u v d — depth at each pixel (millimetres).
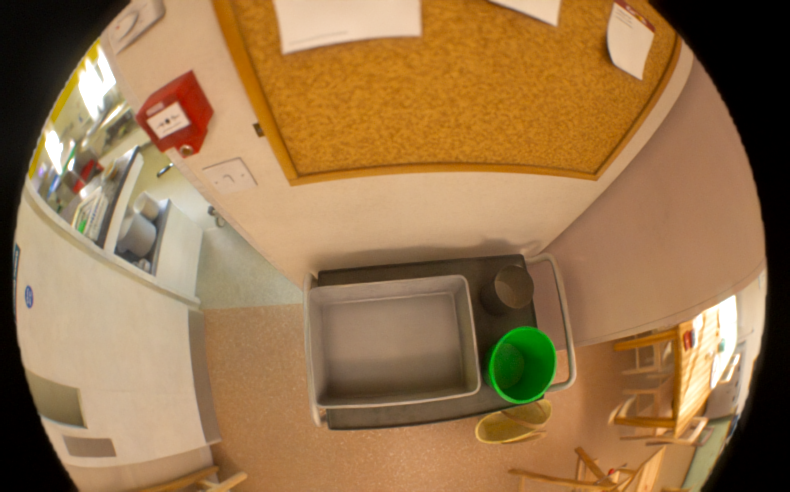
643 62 148
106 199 743
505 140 406
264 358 1537
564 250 804
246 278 1690
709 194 183
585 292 701
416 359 749
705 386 645
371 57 254
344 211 620
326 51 236
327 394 710
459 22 201
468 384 682
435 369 740
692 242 265
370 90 306
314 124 352
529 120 354
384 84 298
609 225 559
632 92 226
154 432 780
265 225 631
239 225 690
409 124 373
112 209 771
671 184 300
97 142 1886
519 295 758
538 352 666
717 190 152
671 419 725
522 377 716
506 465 1312
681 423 618
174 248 1438
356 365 746
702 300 238
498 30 204
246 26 169
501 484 1269
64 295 409
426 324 778
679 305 315
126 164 837
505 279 789
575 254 742
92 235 712
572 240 751
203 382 1394
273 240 711
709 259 214
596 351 1505
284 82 269
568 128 357
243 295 1655
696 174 209
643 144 351
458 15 191
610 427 1314
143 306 993
